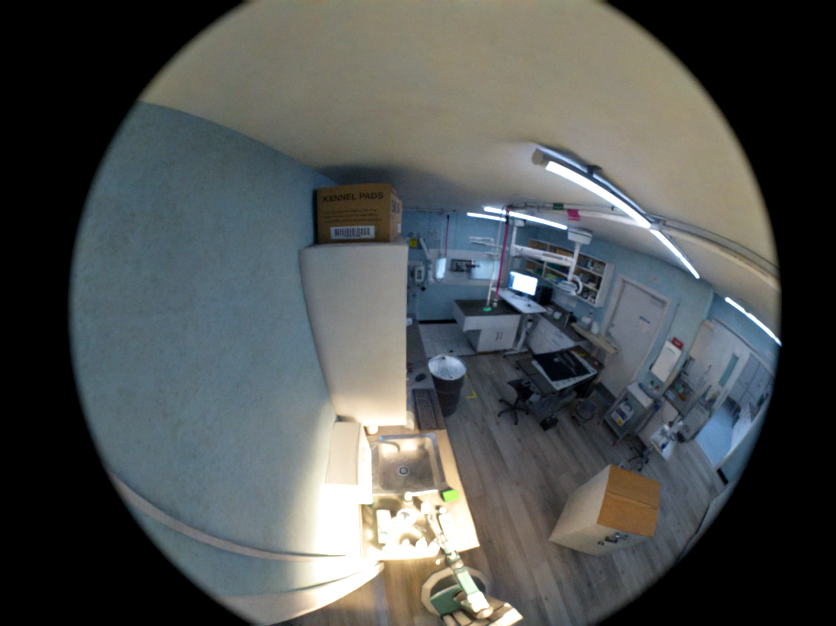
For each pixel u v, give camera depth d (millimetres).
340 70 100
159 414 63
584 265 2712
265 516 163
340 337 634
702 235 171
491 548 925
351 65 96
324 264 528
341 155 413
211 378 172
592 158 229
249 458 203
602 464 1469
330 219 576
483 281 4576
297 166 396
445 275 4364
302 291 543
